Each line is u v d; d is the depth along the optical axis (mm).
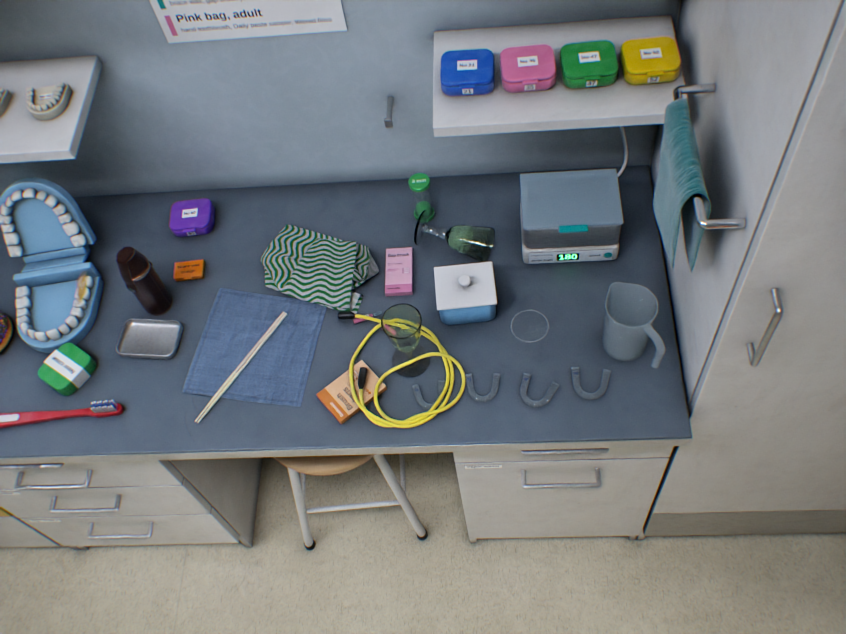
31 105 1364
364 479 2223
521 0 1344
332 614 2055
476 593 2048
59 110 1374
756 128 987
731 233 1112
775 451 1541
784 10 876
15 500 1810
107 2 1355
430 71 1471
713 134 1184
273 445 1440
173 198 1744
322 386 1489
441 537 2126
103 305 1623
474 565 2082
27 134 1364
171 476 1679
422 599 2053
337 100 1531
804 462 1584
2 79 1437
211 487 1882
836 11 745
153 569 2154
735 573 2014
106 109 1556
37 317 1594
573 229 1466
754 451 1542
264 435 1451
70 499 1801
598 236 1500
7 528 1979
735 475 1645
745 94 1025
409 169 1688
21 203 1573
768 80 937
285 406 1476
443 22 1382
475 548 2103
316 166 1683
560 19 1375
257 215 1700
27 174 1712
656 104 1268
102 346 1575
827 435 1478
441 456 2235
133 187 1743
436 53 1369
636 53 1284
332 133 1603
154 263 1663
